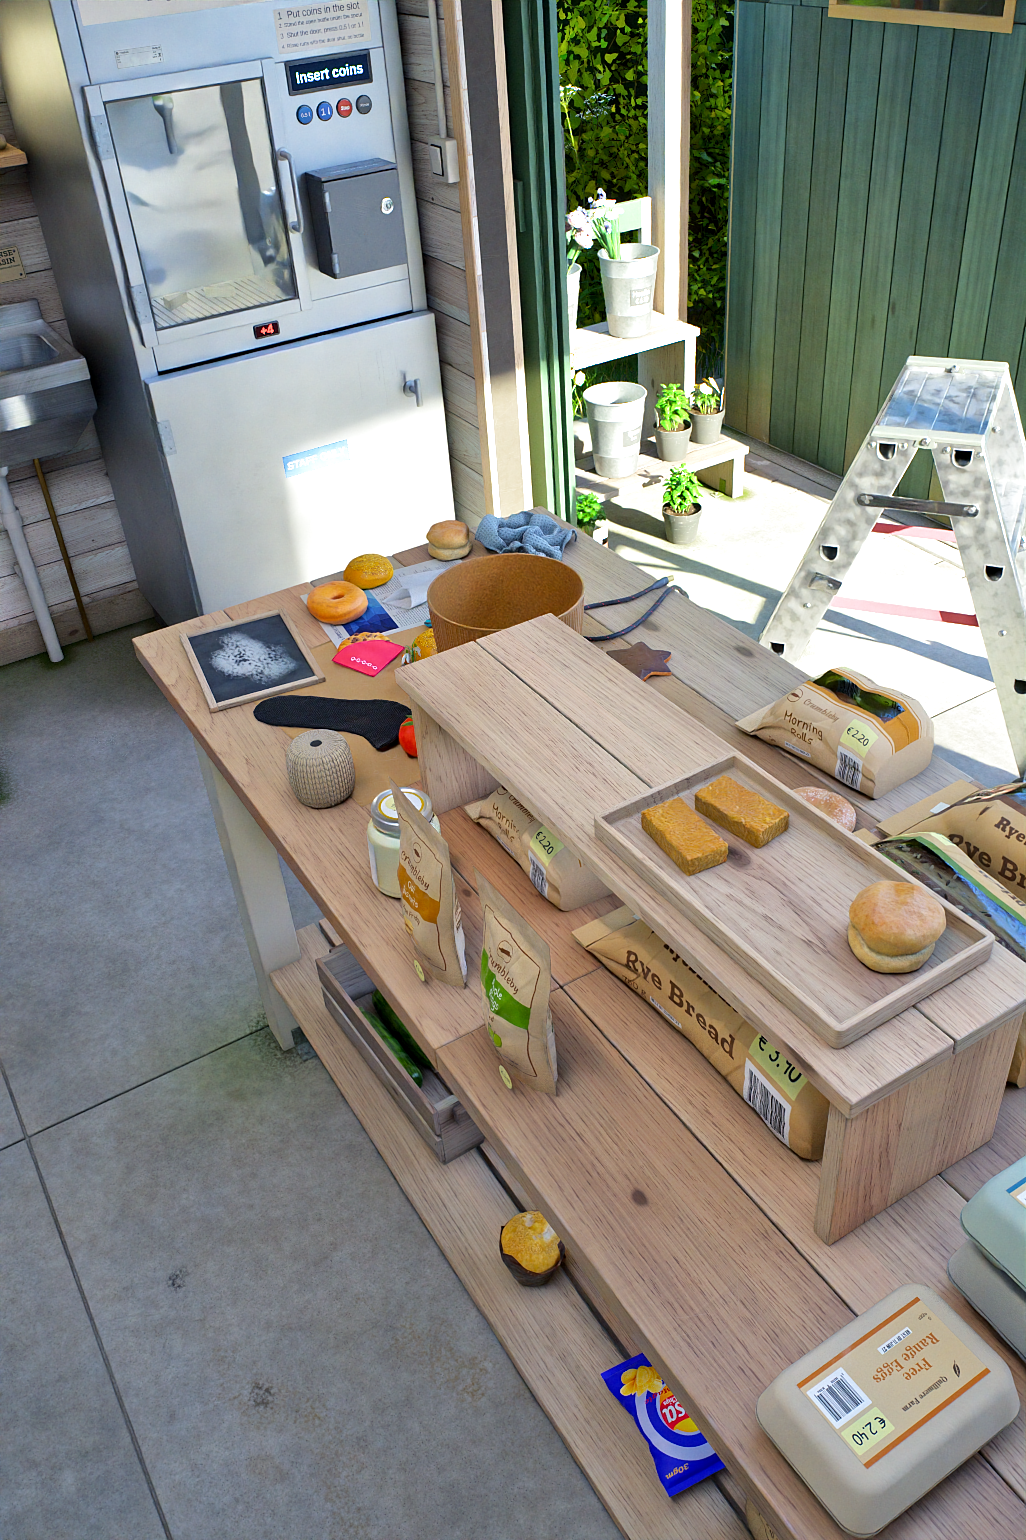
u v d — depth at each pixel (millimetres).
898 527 2841
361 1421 1710
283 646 1765
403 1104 1845
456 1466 1654
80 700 3236
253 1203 1998
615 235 3659
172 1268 1915
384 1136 1847
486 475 2998
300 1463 1670
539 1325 1598
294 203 2593
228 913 2548
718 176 4440
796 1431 810
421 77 2609
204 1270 1909
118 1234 1969
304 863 1393
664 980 1126
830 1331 926
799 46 3518
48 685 3306
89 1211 2006
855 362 3768
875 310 3627
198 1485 1656
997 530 2359
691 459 3801
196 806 2842
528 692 1291
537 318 2818
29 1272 1926
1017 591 2412
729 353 4252
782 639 2677
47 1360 1810
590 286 4584
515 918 1041
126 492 3165
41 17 2293
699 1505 1414
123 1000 2373
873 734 1384
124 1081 2216
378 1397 1735
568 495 3082
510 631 1391
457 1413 1710
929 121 3240
